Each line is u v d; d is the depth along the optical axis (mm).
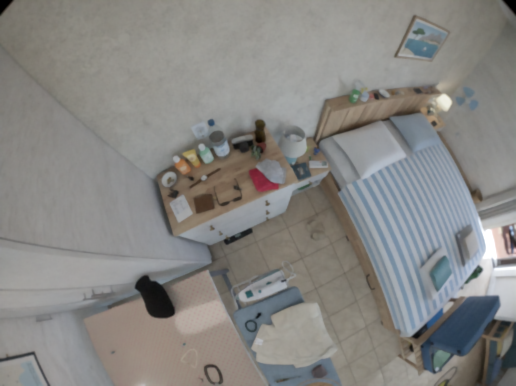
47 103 310
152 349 1074
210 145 1171
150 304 994
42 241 275
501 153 1034
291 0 403
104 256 510
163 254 946
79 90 404
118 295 1418
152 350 1073
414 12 378
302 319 914
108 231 577
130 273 861
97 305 1506
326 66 828
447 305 1602
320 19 512
